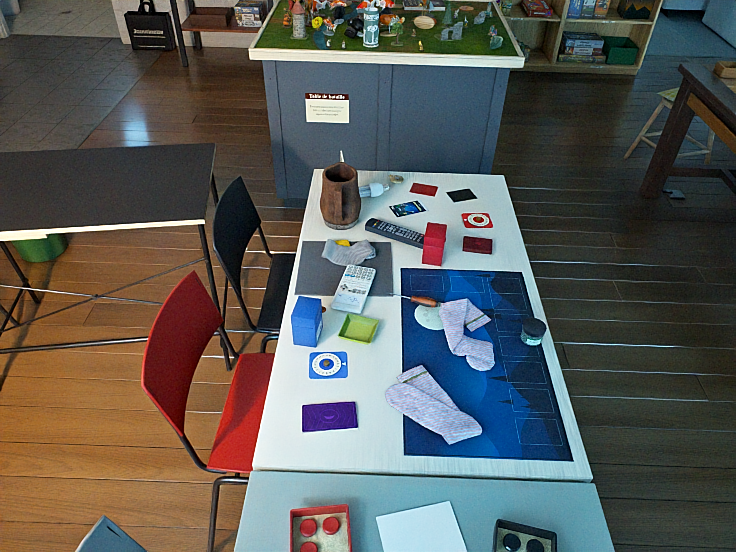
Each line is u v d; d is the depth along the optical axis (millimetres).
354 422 1211
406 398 1259
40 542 1728
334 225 1740
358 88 2654
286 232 2980
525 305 1511
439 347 1388
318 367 1328
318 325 1376
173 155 2075
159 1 4893
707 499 1884
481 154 2864
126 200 1841
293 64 2588
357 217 1754
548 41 4854
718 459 2000
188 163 2033
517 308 1501
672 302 2627
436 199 1904
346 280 1549
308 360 1350
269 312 1876
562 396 1284
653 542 1770
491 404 1261
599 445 2033
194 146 2131
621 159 3673
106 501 1833
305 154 2892
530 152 3719
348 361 1350
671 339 2445
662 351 2390
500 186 1978
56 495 1845
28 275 2673
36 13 5770
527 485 1115
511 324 1455
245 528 1038
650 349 2397
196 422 2070
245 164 3517
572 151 3743
